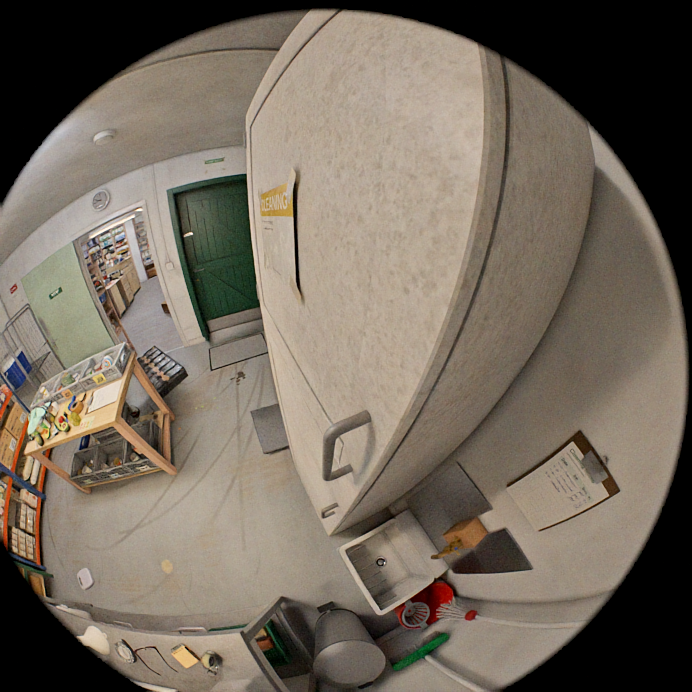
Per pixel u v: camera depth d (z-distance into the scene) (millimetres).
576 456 252
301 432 640
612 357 161
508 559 418
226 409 1988
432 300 90
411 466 322
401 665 279
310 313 261
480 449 576
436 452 377
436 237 74
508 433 466
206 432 1782
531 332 207
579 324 228
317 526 1271
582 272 185
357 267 143
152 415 1675
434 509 857
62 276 1049
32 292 763
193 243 2075
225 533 1169
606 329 166
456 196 55
